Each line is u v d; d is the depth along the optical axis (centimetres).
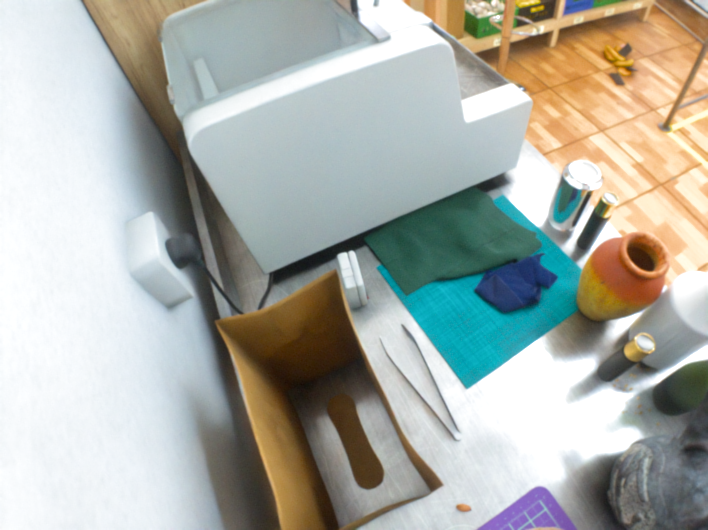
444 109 56.2
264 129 47.0
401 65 47.6
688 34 251.1
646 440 42.2
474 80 70.5
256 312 38.3
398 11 52.1
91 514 20.8
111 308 35.0
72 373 25.5
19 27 34.3
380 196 65.5
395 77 48.7
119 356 32.9
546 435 52.1
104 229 40.0
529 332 59.9
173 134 85.6
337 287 42.3
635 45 246.4
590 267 52.3
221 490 40.2
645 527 37.1
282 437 40.5
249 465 52.2
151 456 30.6
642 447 41.7
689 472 35.5
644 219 171.9
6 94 28.9
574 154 197.4
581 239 65.0
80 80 47.6
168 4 65.0
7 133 27.6
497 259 64.6
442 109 56.0
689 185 178.9
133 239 44.7
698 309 42.4
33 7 38.9
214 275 62.4
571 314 60.5
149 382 36.2
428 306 64.3
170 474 32.1
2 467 16.4
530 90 228.2
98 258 36.3
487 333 60.7
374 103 50.6
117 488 24.5
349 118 50.9
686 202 173.9
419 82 50.7
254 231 59.8
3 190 25.1
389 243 71.3
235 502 42.0
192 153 45.4
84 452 23.1
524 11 223.9
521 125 65.8
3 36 30.7
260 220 58.5
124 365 33.1
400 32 48.9
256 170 51.2
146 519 25.8
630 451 43.0
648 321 51.1
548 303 62.0
